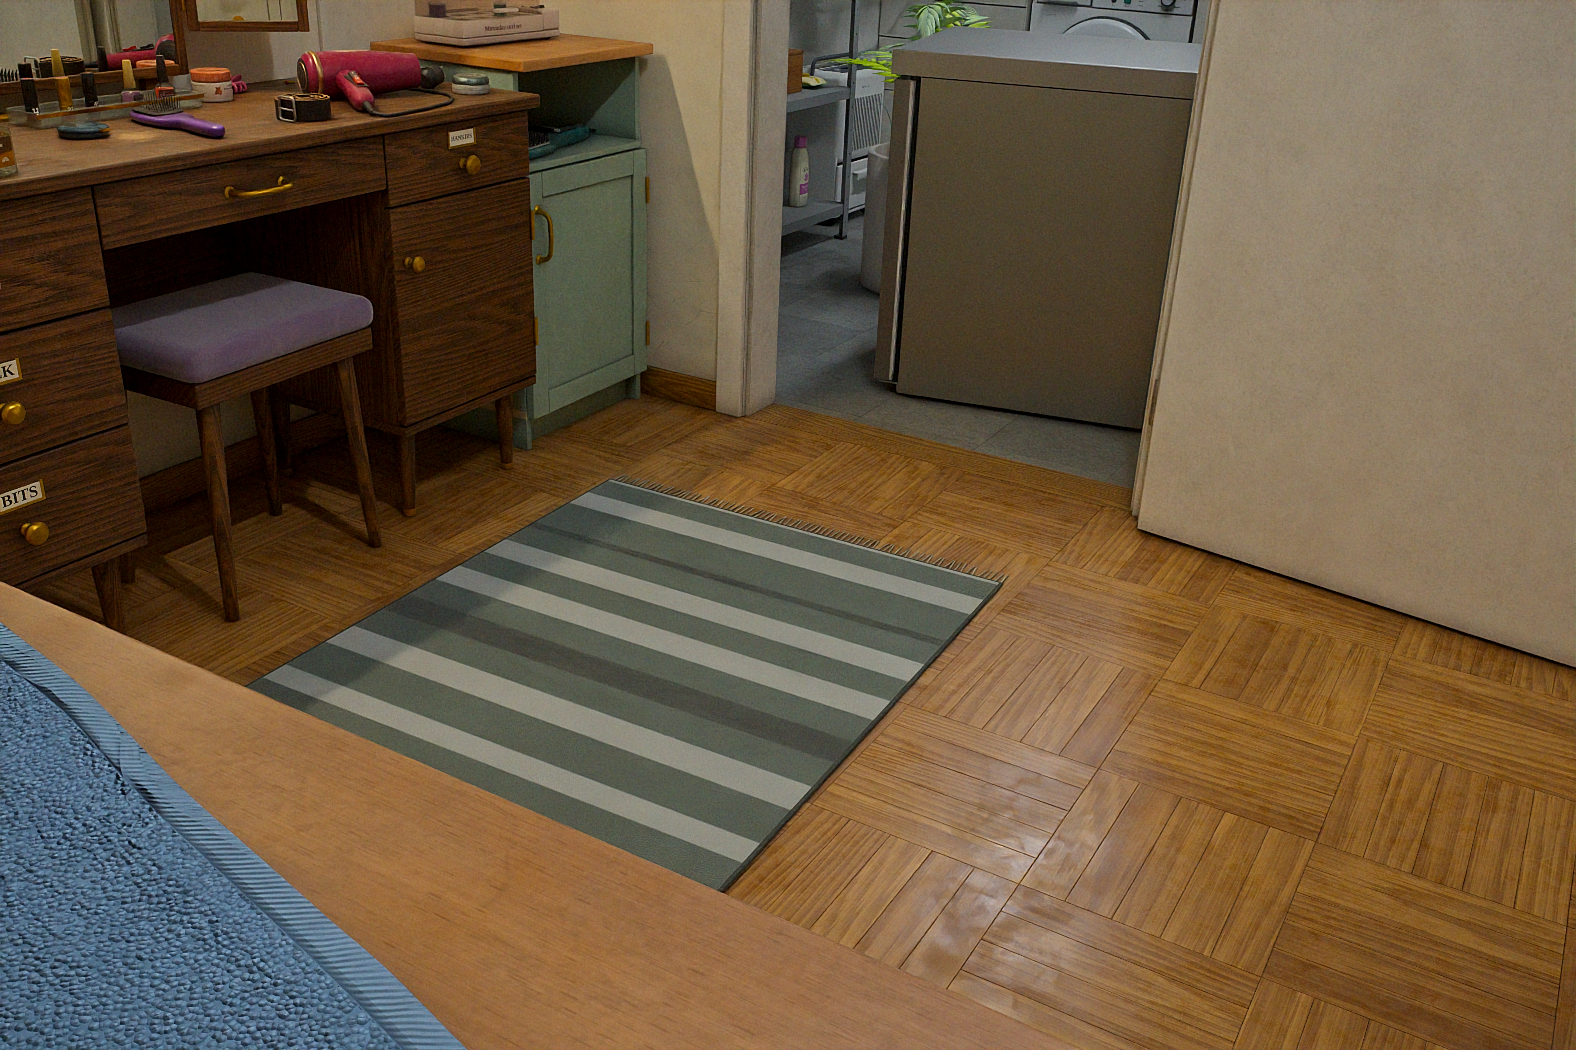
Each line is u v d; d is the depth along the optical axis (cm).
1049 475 299.1
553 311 294.6
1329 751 207.4
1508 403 225.2
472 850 41.8
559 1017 35.9
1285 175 236.2
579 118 312.7
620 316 315.6
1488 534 233.3
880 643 230.2
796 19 502.3
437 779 45.0
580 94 310.3
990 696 217.7
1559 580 228.5
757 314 316.8
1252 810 193.4
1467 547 236.1
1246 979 163.4
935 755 202.6
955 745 205.1
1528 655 235.9
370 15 284.0
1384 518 243.4
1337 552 250.5
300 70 243.4
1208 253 248.7
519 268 271.8
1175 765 202.6
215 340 214.0
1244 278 246.0
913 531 271.2
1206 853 184.4
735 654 225.2
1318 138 231.1
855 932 168.2
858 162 501.8
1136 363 317.6
